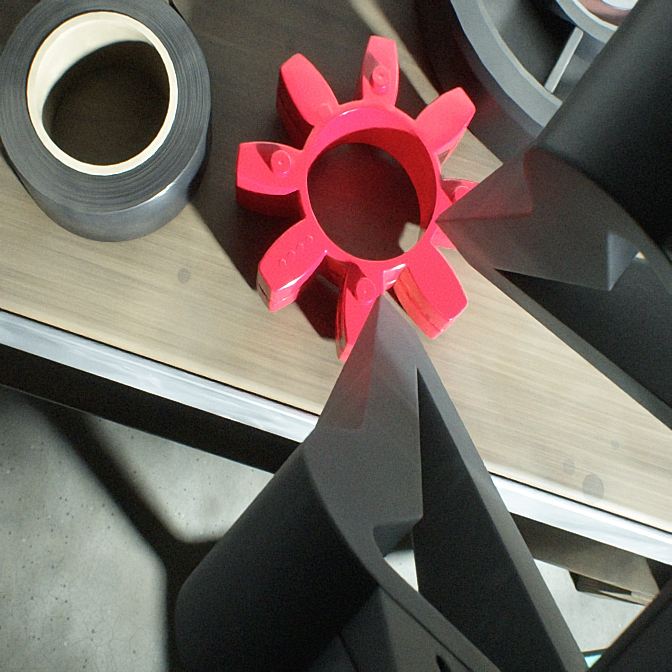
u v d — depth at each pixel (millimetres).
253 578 58
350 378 98
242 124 211
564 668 77
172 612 1017
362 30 224
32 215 196
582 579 1097
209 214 204
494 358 207
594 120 51
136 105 207
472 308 210
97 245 197
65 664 983
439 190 194
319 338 201
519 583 85
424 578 95
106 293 195
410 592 58
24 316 192
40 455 1036
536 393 207
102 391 833
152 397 840
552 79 204
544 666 79
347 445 67
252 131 211
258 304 200
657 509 205
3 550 1002
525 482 202
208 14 217
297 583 56
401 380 99
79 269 195
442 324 190
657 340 85
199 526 1047
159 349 194
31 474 1028
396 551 1082
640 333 87
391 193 214
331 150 214
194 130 188
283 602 56
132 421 831
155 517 1041
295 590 56
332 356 200
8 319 190
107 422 1059
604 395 210
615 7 216
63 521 1021
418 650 52
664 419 87
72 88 206
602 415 209
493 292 212
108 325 193
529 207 72
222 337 197
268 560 58
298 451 61
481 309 210
